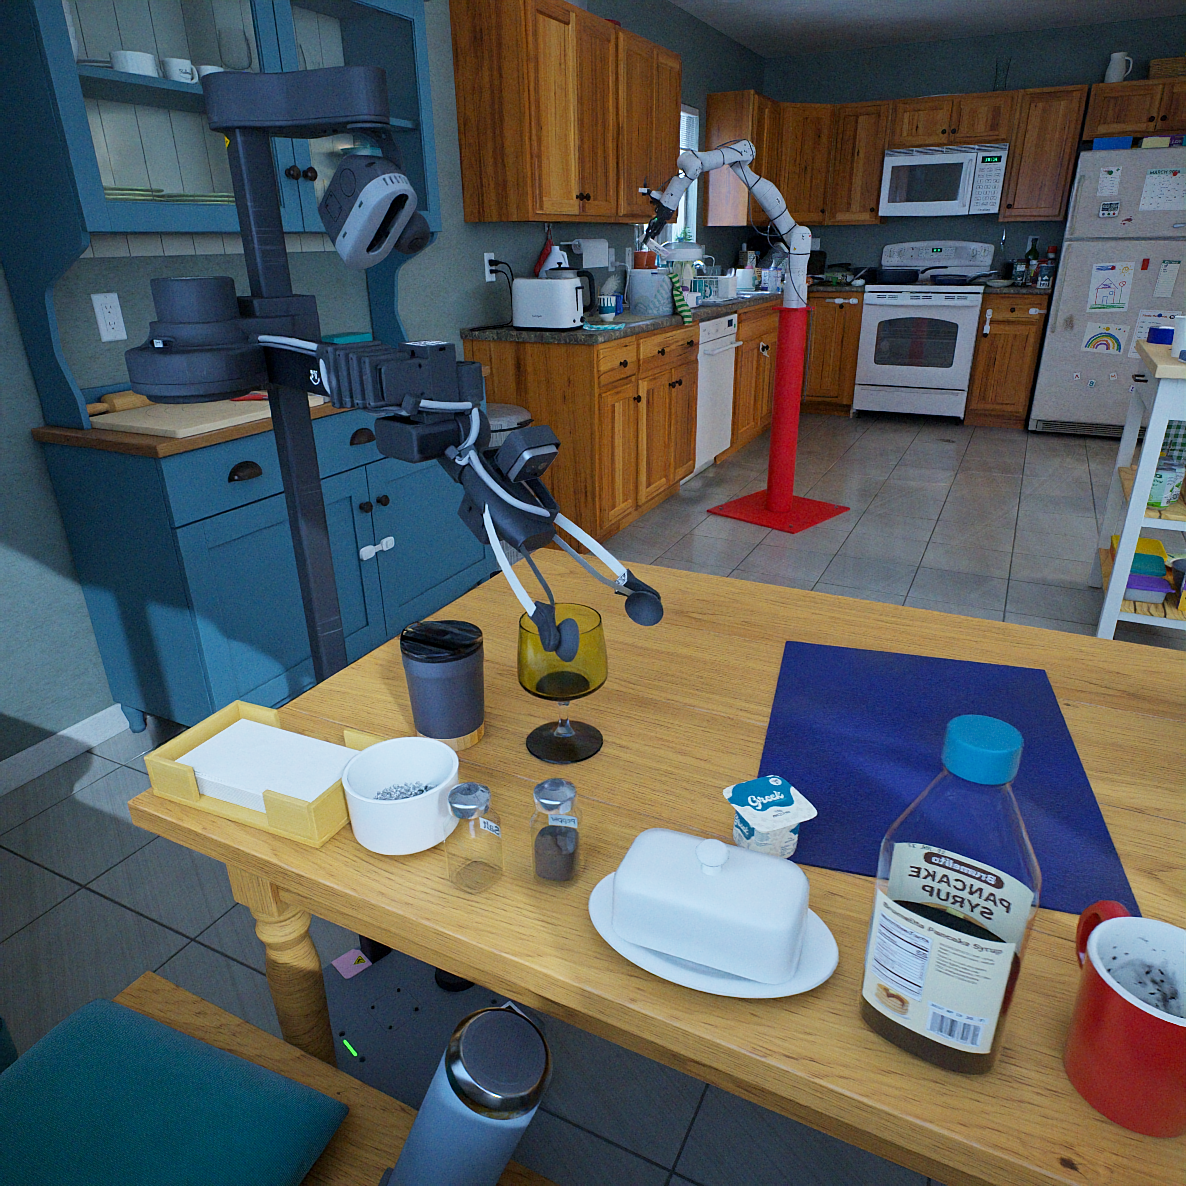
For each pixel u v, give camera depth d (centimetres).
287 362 87.4
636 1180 120.3
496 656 108.2
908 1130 51.3
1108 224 495.8
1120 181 486.1
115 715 230.6
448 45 307.3
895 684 99.5
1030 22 518.1
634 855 63.2
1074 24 524.6
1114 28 520.7
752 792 71.9
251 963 157.6
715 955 59.3
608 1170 121.6
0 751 205.6
